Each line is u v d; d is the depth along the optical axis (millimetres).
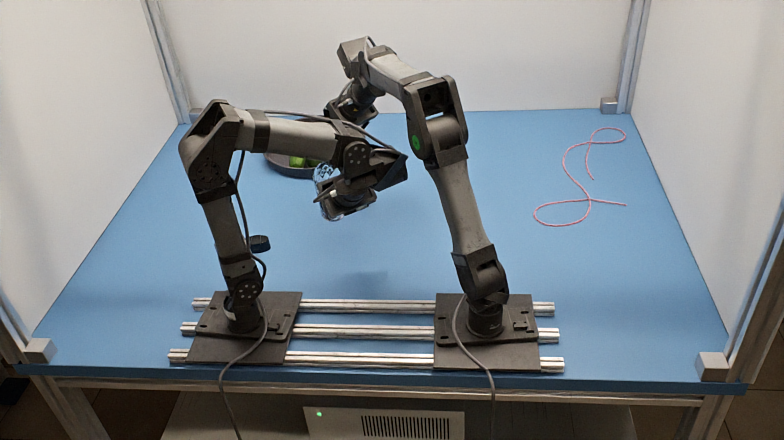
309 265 1395
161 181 1718
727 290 1156
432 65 1815
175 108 1938
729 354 1063
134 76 1707
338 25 1768
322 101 1920
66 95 1411
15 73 1249
